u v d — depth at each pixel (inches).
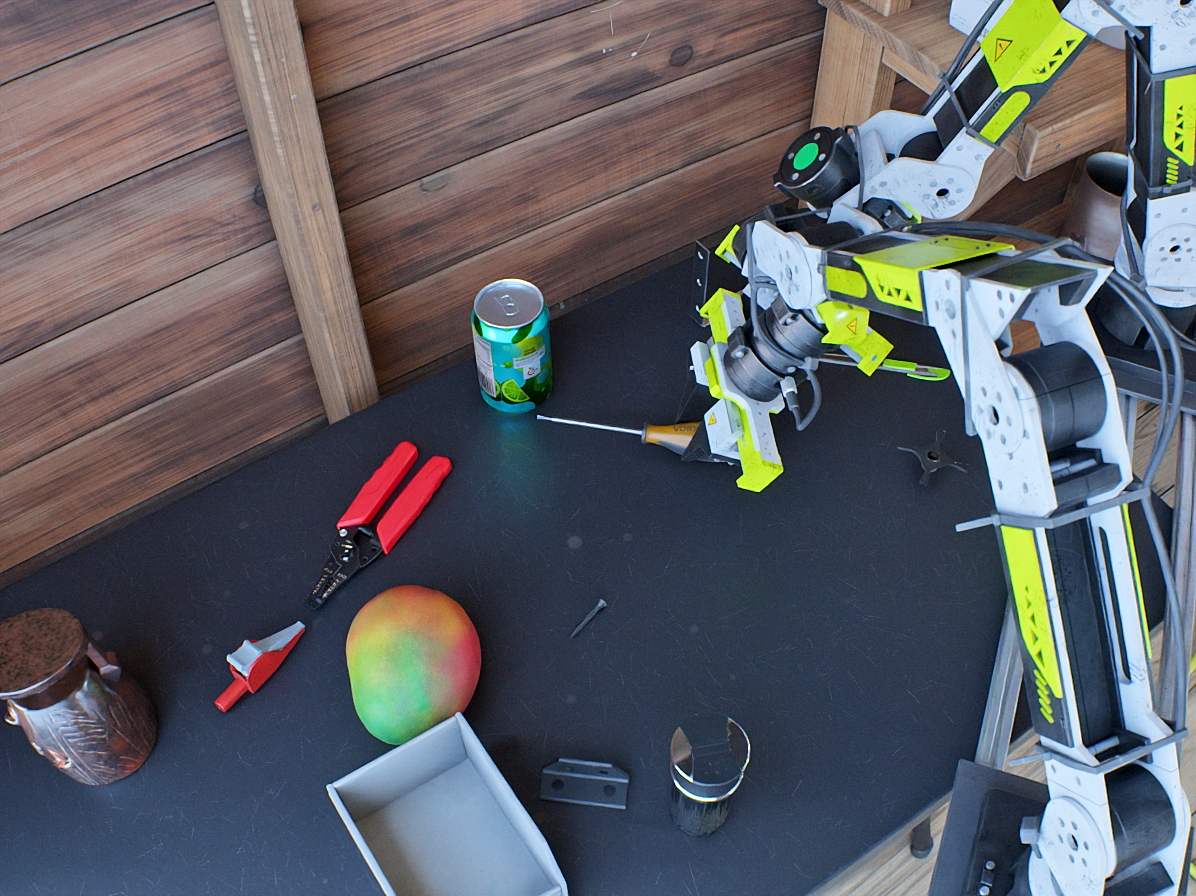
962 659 34.77
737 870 30.79
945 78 35.01
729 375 35.76
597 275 51.24
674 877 30.68
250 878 30.51
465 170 42.41
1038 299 24.52
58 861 30.57
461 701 31.90
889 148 37.18
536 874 30.59
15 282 34.19
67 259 34.83
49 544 42.79
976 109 33.54
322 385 44.65
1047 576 23.65
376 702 31.23
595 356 42.58
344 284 38.13
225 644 35.12
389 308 45.17
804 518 38.09
